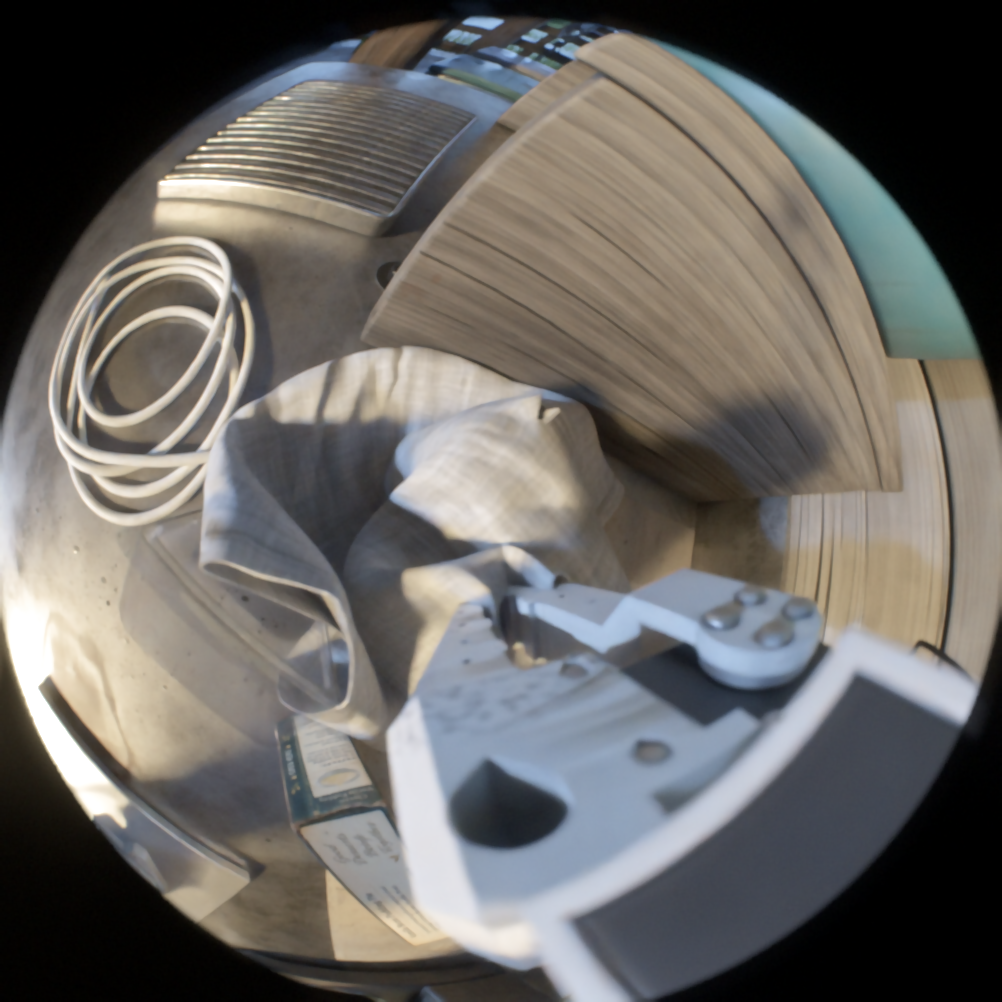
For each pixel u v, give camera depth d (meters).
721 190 0.062
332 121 0.143
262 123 0.109
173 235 0.117
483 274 0.126
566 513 0.128
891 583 0.171
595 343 0.155
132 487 0.122
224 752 0.139
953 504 0.124
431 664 0.077
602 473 0.210
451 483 0.119
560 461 0.130
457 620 0.101
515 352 0.176
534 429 0.124
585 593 0.103
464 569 0.111
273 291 0.161
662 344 0.142
